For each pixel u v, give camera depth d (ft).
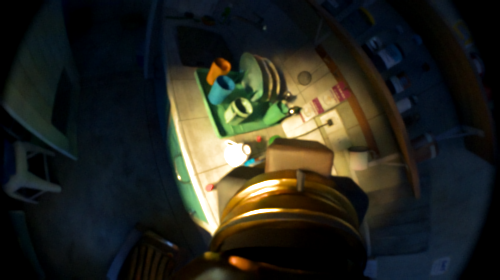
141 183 2.883
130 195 2.607
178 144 1.848
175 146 2.068
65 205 1.363
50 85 0.834
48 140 0.878
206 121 1.683
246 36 2.653
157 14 2.052
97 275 1.185
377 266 1.289
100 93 2.694
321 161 0.179
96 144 2.381
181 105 1.552
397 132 0.933
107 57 2.976
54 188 1.166
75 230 1.333
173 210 3.122
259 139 2.001
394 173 1.230
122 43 3.442
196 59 2.651
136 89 3.496
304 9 1.585
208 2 2.273
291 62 2.077
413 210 0.959
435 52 0.433
